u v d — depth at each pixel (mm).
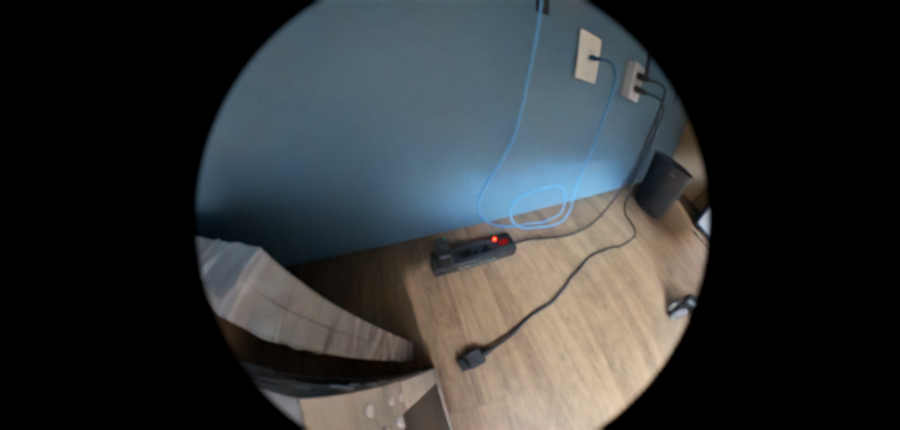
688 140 470
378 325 315
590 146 411
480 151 348
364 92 213
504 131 327
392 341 195
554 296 341
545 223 503
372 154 290
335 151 262
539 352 261
